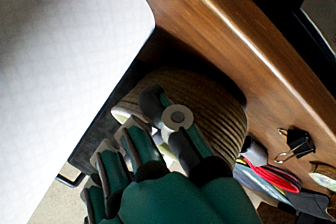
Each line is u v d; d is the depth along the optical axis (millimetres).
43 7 190
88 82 214
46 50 190
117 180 104
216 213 85
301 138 274
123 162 116
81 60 204
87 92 217
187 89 259
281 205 701
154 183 89
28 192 207
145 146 106
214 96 259
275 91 240
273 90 241
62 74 198
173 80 265
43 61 190
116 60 229
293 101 237
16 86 184
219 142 254
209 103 256
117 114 291
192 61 282
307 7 274
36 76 189
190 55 273
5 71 182
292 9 280
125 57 238
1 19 187
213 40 226
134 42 238
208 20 205
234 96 299
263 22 206
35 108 191
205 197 90
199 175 98
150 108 114
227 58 238
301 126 269
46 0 191
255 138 380
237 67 242
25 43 186
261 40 206
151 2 226
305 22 283
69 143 226
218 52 238
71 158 340
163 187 88
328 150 279
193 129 109
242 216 86
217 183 93
